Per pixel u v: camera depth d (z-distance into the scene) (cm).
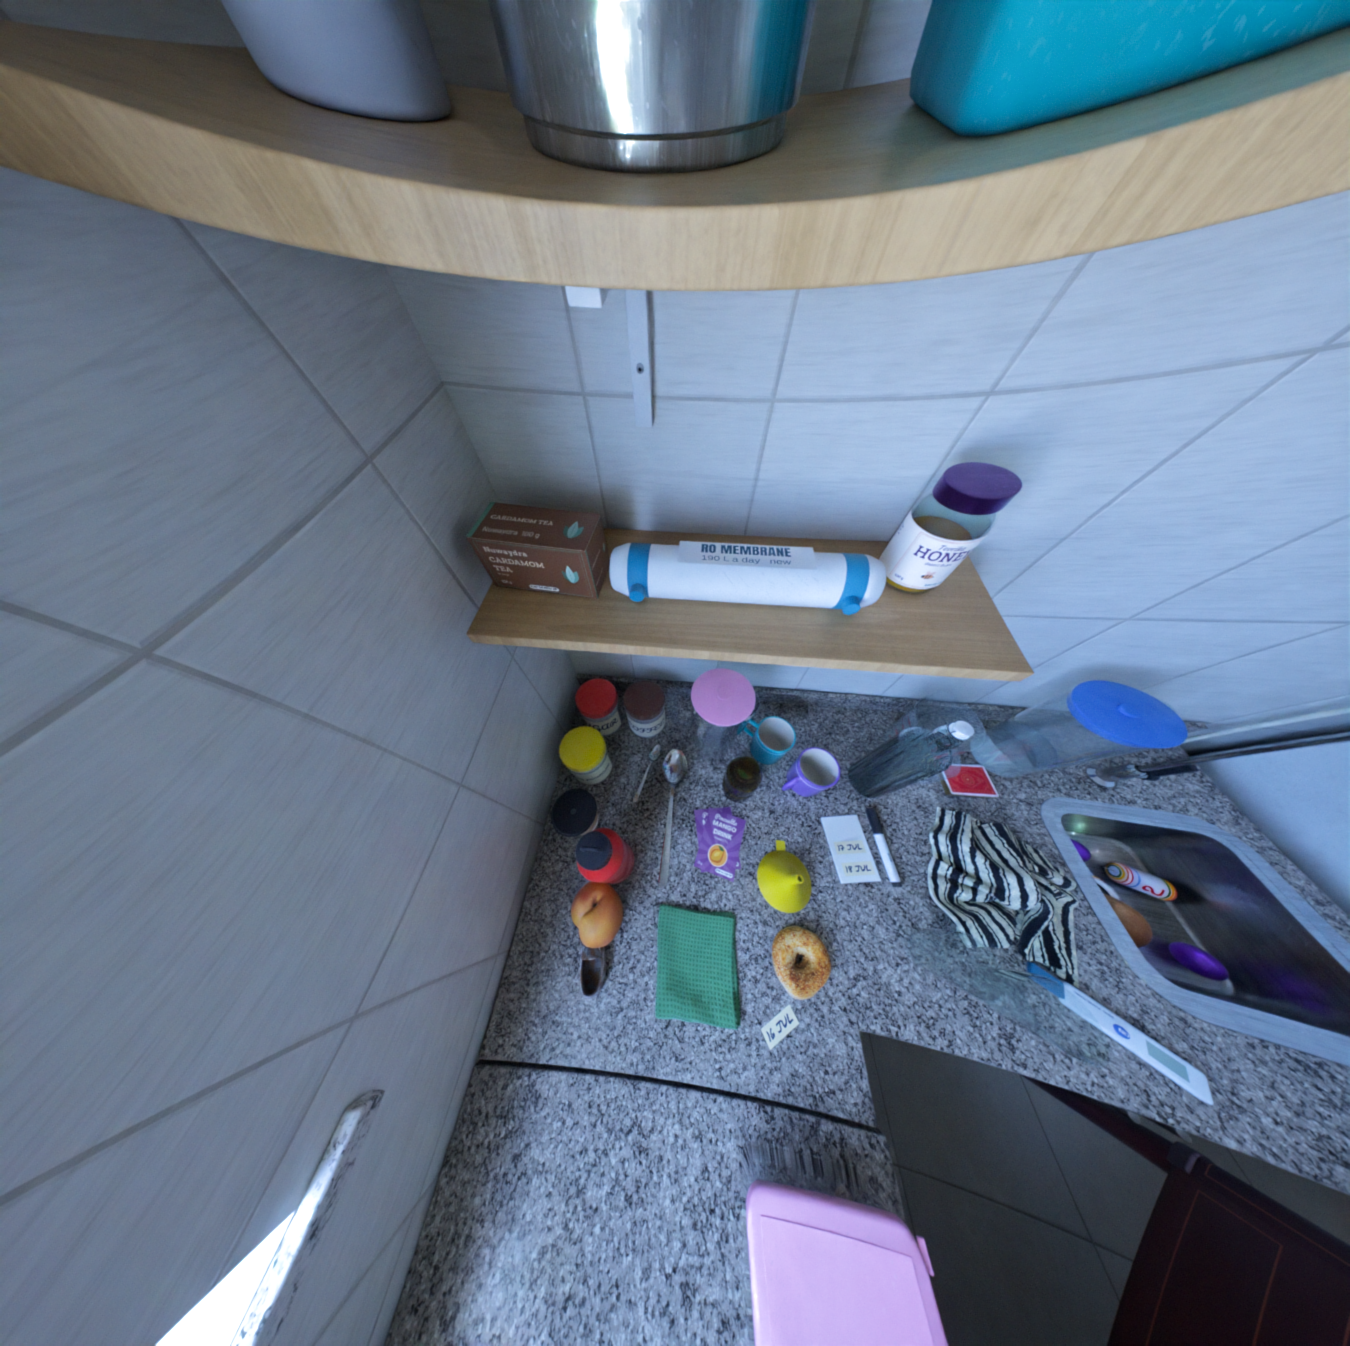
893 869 68.7
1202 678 70.1
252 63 22.2
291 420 26.1
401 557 34.5
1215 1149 116.9
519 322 34.4
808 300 31.5
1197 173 13.4
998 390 35.9
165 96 16.1
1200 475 42.0
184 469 21.7
